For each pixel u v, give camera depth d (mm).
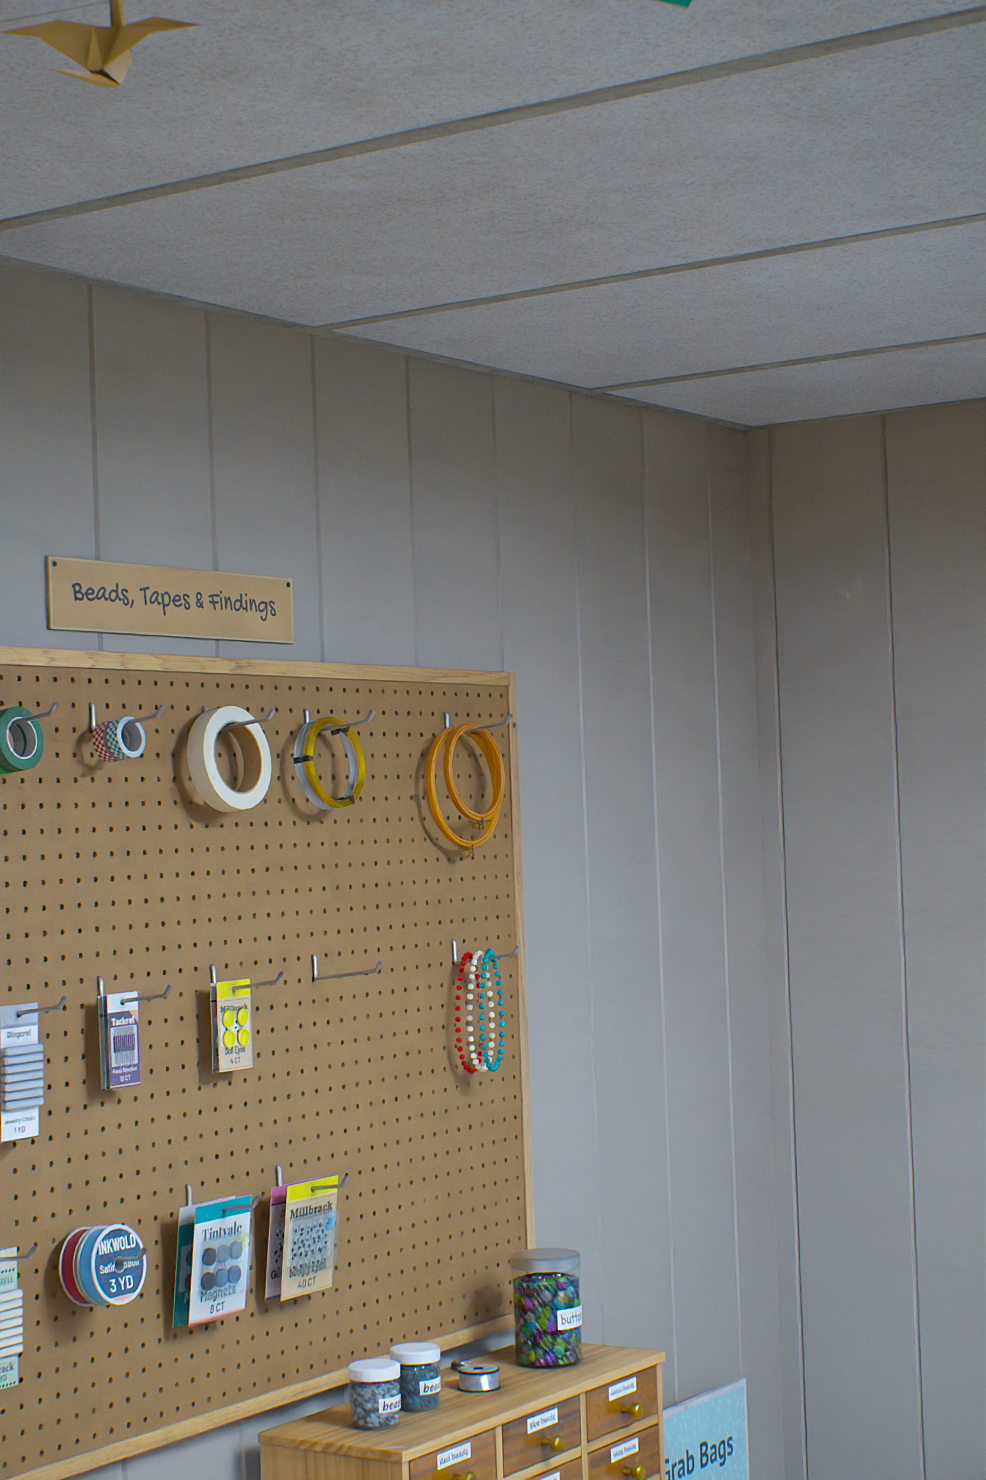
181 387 2807
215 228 2472
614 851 3524
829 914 3819
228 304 2832
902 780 3755
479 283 2765
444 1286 3101
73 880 2595
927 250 2679
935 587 3727
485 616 3284
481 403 3298
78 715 2611
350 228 2490
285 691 2895
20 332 2602
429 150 2211
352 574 3052
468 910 3179
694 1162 3670
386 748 3051
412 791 3091
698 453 3772
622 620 3569
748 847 3847
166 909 2711
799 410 3731
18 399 2595
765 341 3171
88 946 2609
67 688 2600
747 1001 3823
